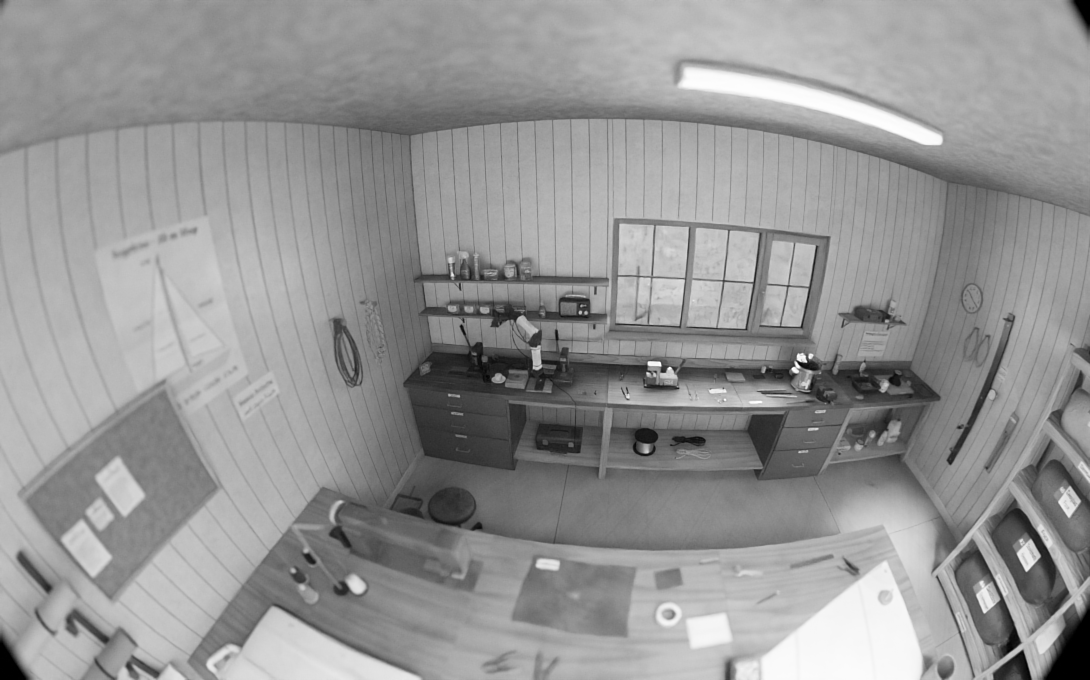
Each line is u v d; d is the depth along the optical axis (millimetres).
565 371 3008
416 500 2777
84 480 454
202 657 618
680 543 2266
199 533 961
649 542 2320
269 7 446
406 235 2938
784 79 999
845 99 946
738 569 1288
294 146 1583
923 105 674
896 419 2642
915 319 2361
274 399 1592
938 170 1531
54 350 417
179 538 842
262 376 1511
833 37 557
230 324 1306
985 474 1131
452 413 3005
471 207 2937
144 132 693
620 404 2622
